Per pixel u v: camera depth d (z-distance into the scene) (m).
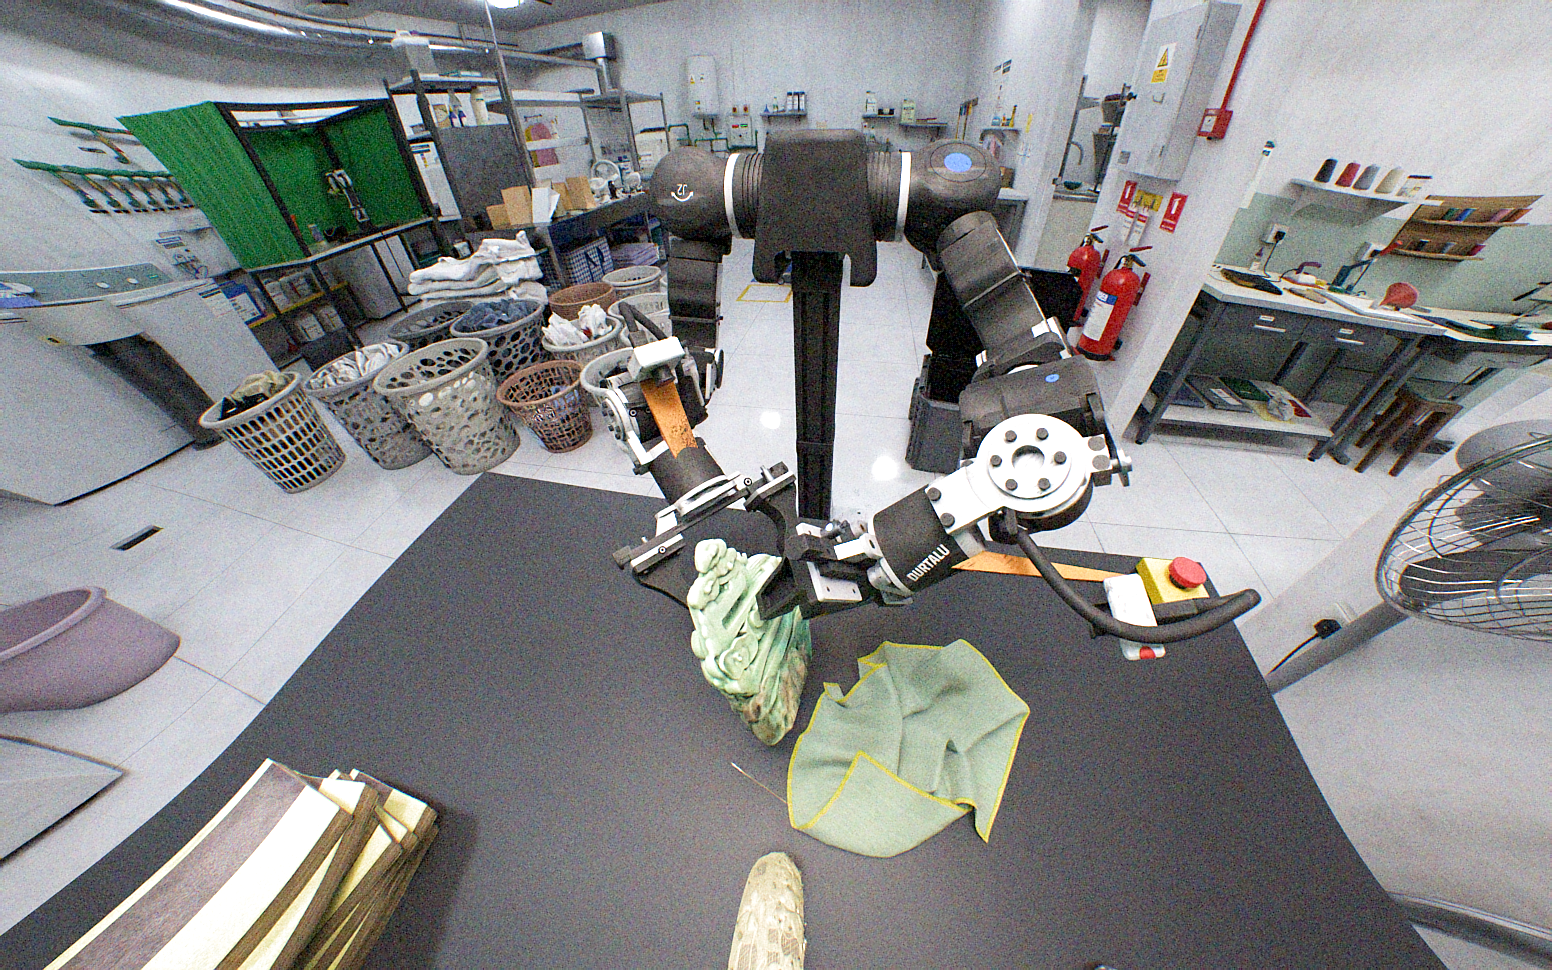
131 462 1.818
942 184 0.393
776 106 5.317
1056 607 0.498
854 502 1.018
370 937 0.244
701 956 0.264
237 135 1.744
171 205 2.239
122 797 0.782
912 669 0.447
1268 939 0.241
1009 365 0.318
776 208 0.432
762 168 0.415
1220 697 0.393
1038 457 0.201
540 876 0.299
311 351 2.150
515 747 0.382
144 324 1.821
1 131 1.796
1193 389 1.946
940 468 1.737
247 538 1.481
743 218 0.457
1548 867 0.446
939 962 0.258
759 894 0.239
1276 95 0.933
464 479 1.791
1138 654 0.157
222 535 1.488
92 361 1.676
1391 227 1.441
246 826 0.223
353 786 0.264
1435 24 1.076
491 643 0.471
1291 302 1.337
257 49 2.510
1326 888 0.258
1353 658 0.665
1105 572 0.178
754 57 5.033
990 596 0.516
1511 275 1.445
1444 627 0.534
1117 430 1.785
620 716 0.412
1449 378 1.772
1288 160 1.412
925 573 0.229
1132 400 1.677
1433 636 0.545
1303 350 1.832
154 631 1.024
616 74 5.338
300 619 1.203
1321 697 0.714
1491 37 1.079
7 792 0.702
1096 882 0.287
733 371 2.518
